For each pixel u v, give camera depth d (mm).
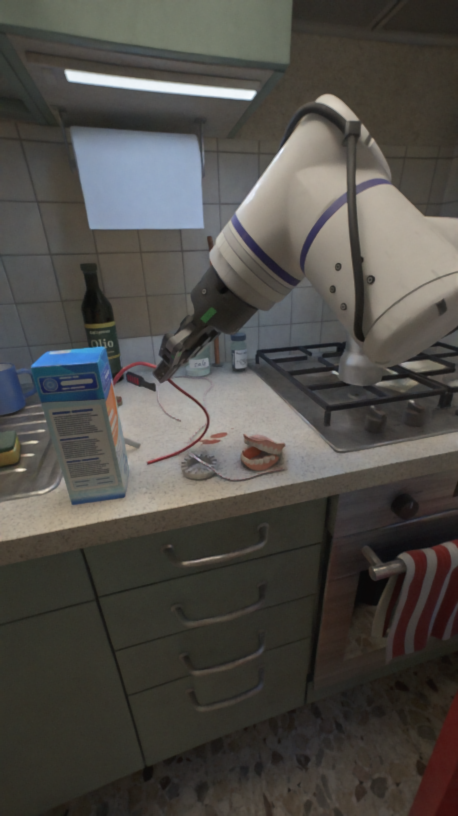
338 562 608
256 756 884
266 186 312
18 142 693
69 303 833
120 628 560
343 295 282
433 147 913
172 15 445
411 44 810
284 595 642
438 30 757
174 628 597
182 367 967
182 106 612
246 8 461
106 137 613
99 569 497
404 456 528
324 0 648
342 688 868
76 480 429
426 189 954
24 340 840
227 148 788
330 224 277
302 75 775
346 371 682
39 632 516
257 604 571
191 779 852
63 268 799
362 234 263
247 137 793
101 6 427
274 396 758
